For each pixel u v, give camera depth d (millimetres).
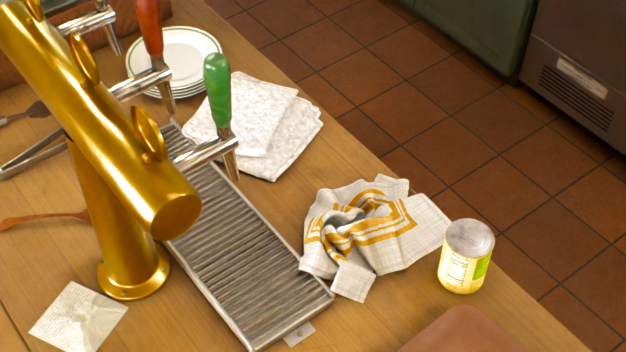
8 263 1314
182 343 1216
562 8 2511
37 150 1470
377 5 3272
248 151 1433
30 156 1464
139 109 865
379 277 1295
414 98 2907
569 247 2466
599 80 2532
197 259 1290
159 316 1247
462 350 1203
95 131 951
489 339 1214
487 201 2587
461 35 2928
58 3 1572
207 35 1637
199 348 1210
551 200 2590
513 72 2832
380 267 1299
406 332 1228
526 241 2482
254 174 1431
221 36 1699
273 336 1206
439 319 1220
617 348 2237
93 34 1636
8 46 1079
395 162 2700
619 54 2413
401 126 2813
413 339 1197
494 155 2721
